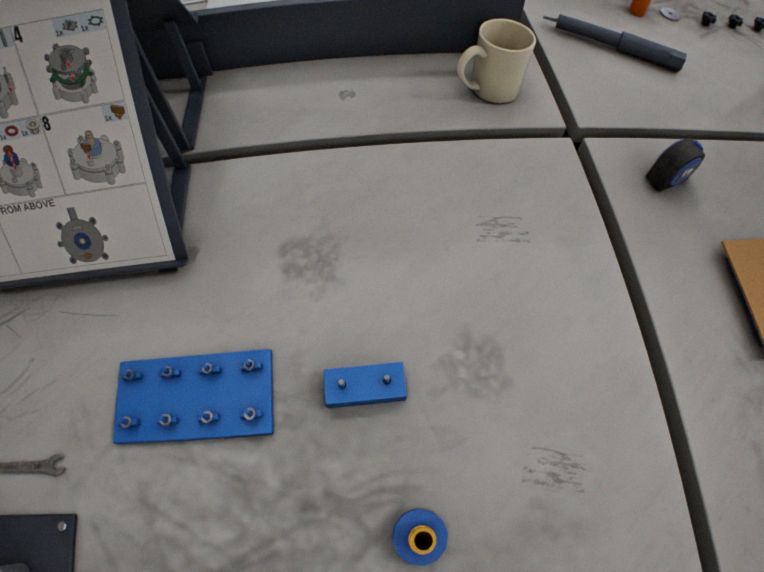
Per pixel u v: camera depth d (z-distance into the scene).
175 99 0.629
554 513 0.412
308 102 0.625
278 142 0.593
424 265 0.519
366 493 0.418
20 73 0.373
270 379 0.454
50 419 0.435
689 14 0.776
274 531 0.402
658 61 0.680
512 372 0.469
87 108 0.400
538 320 0.494
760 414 0.452
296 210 0.546
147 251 0.488
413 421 0.447
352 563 0.392
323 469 0.426
